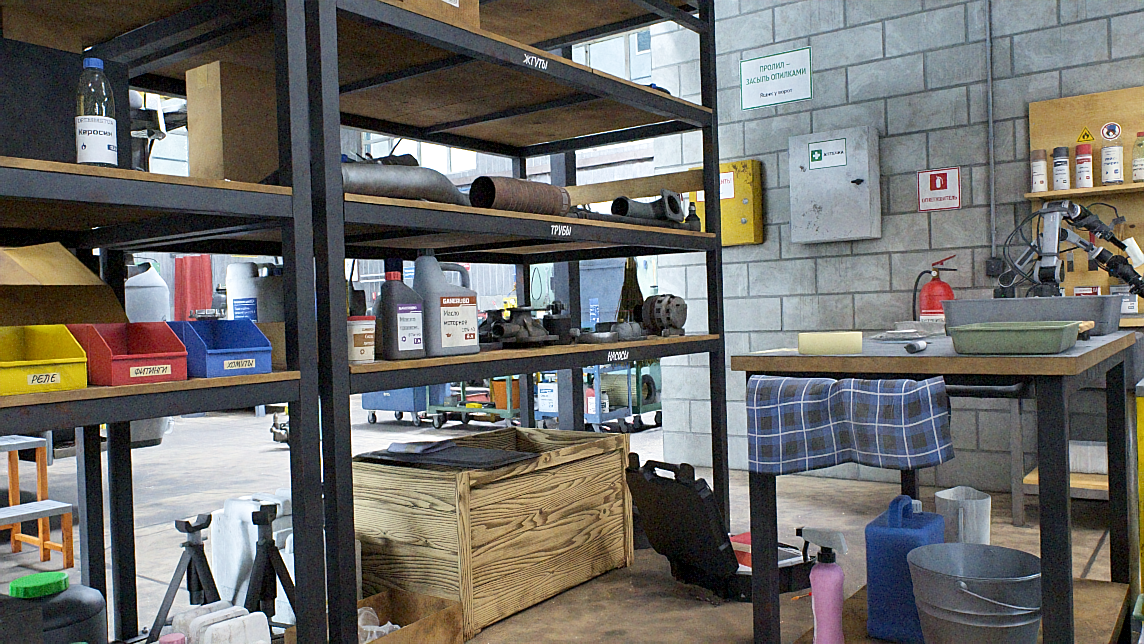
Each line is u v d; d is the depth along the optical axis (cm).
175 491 512.1
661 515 302.7
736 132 513.0
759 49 503.1
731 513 413.0
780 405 155.7
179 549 380.2
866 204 452.5
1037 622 159.2
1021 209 427.3
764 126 502.7
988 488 439.7
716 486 369.3
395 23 226.7
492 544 274.1
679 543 300.5
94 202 165.9
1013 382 143.8
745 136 509.6
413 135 370.2
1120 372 217.8
